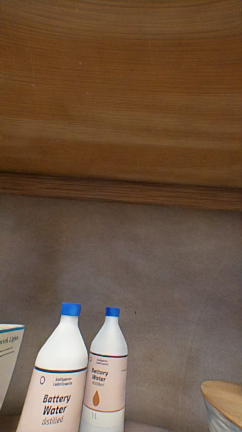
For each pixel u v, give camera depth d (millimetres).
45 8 387
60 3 379
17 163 784
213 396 442
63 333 401
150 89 481
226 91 475
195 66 434
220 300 740
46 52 437
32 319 728
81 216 852
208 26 386
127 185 819
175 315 725
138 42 406
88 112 551
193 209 855
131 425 604
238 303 736
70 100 524
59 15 390
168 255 793
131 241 813
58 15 390
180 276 768
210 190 807
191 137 598
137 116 548
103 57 432
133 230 828
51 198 879
